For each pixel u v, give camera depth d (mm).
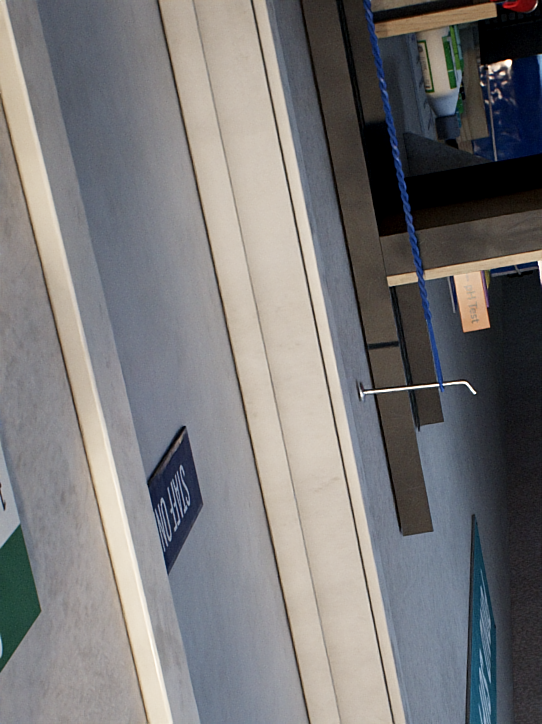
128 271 1464
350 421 1918
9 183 864
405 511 2357
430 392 2877
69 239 902
